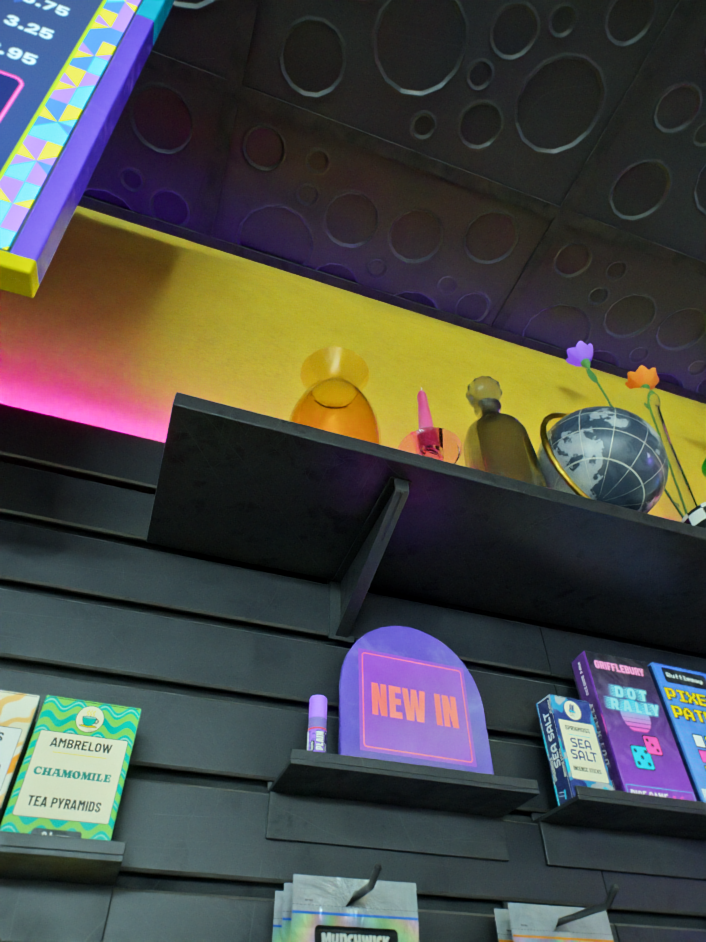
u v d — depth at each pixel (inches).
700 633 31.82
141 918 17.94
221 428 21.96
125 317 37.70
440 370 45.81
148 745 21.13
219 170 42.95
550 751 24.73
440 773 20.96
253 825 20.54
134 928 17.73
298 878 17.07
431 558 27.30
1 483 26.12
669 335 52.88
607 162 43.00
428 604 30.21
